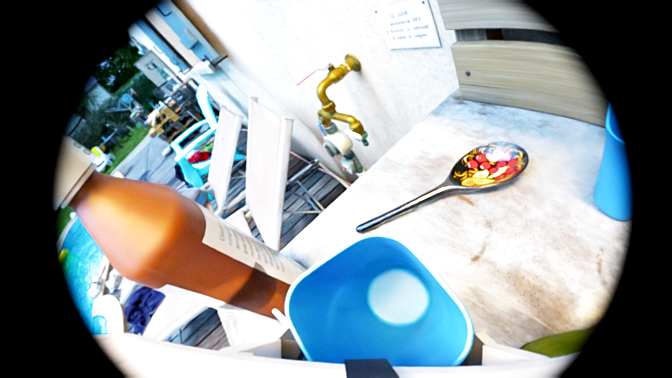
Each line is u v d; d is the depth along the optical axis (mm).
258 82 1299
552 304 167
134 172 5246
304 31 623
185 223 133
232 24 880
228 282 158
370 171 351
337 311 140
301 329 104
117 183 129
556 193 215
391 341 146
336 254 106
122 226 118
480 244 222
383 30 443
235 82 1672
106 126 12605
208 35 1192
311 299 121
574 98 228
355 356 119
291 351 101
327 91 836
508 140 278
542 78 240
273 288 183
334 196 1645
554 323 159
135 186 135
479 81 307
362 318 161
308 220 1614
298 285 108
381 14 412
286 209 1803
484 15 228
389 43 463
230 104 2745
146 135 8174
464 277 211
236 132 1443
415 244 253
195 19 1105
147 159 5360
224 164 1604
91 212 116
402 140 361
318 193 1737
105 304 2174
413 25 389
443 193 259
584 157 220
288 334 107
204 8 912
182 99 3803
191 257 134
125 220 119
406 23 395
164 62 4458
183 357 65
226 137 1614
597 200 183
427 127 354
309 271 107
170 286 132
